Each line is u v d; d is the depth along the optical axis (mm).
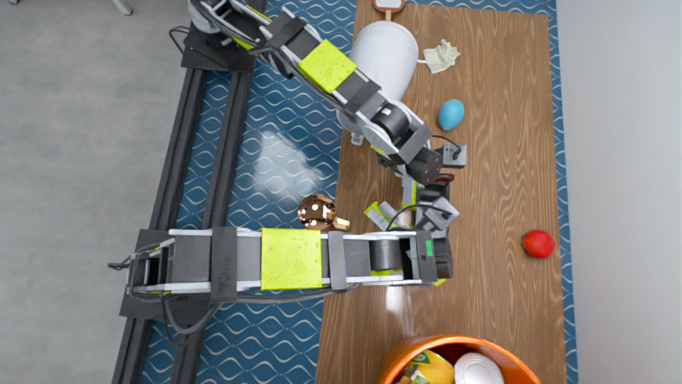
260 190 843
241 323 768
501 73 922
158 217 788
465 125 885
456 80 916
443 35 950
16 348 1477
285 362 749
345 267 434
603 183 725
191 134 861
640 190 631
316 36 597
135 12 1895
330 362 748
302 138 876
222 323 768
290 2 977
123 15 1890
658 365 562
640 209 627
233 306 777
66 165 1679
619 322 648
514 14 967
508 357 496
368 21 961
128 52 1834
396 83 717
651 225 601
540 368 746
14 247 1582
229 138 832
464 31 954
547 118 890
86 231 1600
